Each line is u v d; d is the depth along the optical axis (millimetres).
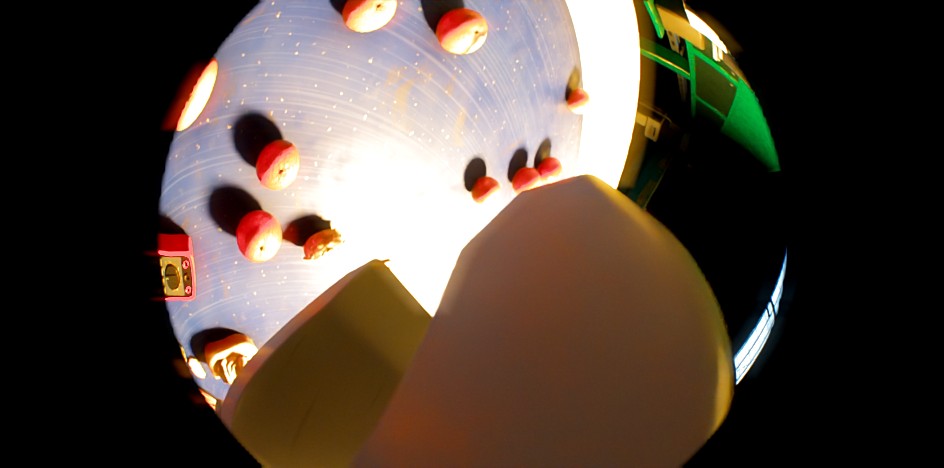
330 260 402
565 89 572
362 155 347
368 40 256
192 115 118
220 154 202
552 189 52
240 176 236
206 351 253
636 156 2025
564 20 432
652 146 2050
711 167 2774
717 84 681
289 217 314
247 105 200
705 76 718
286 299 372
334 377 53
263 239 254
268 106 221
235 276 284
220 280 265
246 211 262
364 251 444
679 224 10187
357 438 51
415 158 413
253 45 160
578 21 443
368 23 210
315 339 52
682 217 10062
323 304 58
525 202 52
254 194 261
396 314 76
